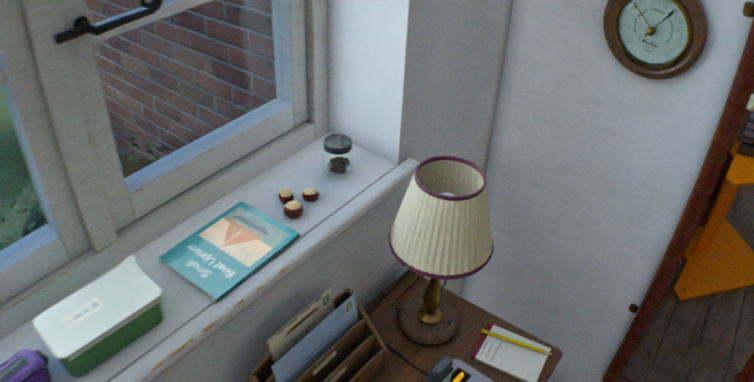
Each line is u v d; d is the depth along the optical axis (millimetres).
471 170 1043
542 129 1441
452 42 1150
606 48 1230
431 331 1179
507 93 1459
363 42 1068
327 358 1006
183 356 833
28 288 779
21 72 656
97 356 718
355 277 1204
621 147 1317
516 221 1633
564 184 1471
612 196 1392
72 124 734
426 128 1204
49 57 667
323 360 996
